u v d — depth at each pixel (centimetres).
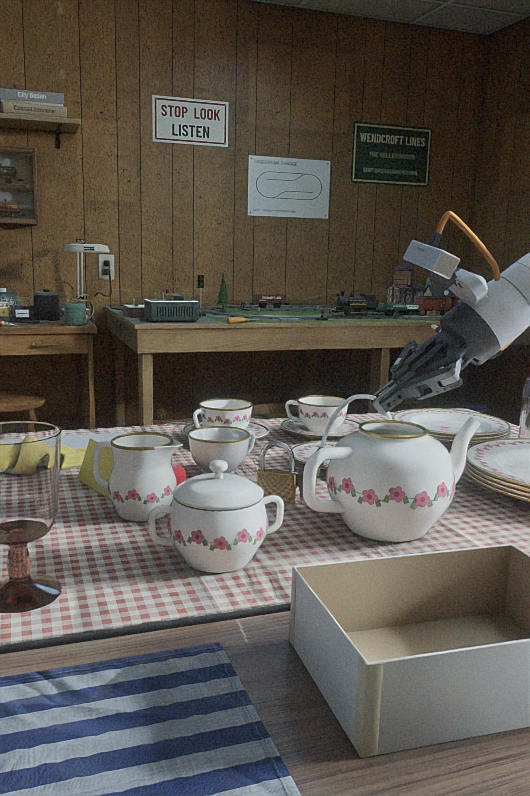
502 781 41.9
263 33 329.5
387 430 83.2
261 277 352.8
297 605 54.4
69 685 50.1
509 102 352.9
